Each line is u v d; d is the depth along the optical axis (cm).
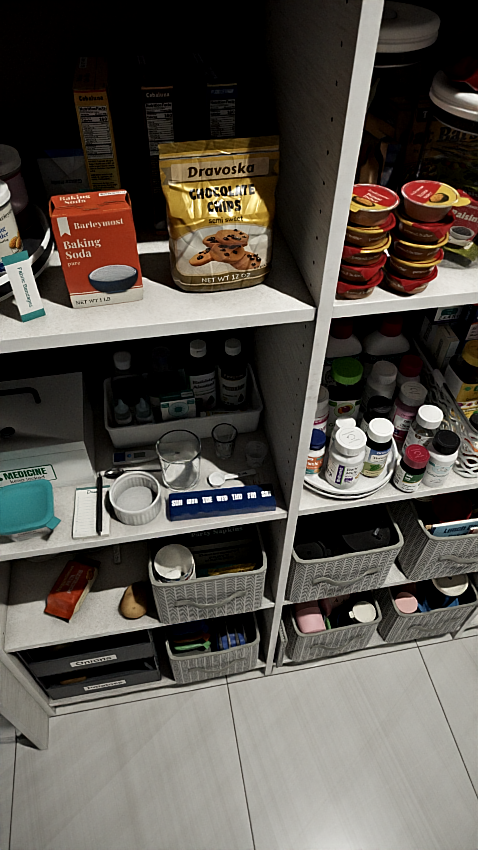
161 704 160.0
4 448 94.1
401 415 106.8
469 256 72.9
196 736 154.5
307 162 63.9
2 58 72.0
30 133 79.2
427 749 153.1
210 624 166.5
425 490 104.2
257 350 110.0
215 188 61.8
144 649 137.8
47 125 78.8
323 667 167.7
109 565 134.9
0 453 93.6
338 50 50.7
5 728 143.7
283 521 106.0
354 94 49.7
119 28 72.0
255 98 81.3
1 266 65.4
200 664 145.4
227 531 122.3
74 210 59.0
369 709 159.9
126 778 147.4
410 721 157.8
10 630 123.7
